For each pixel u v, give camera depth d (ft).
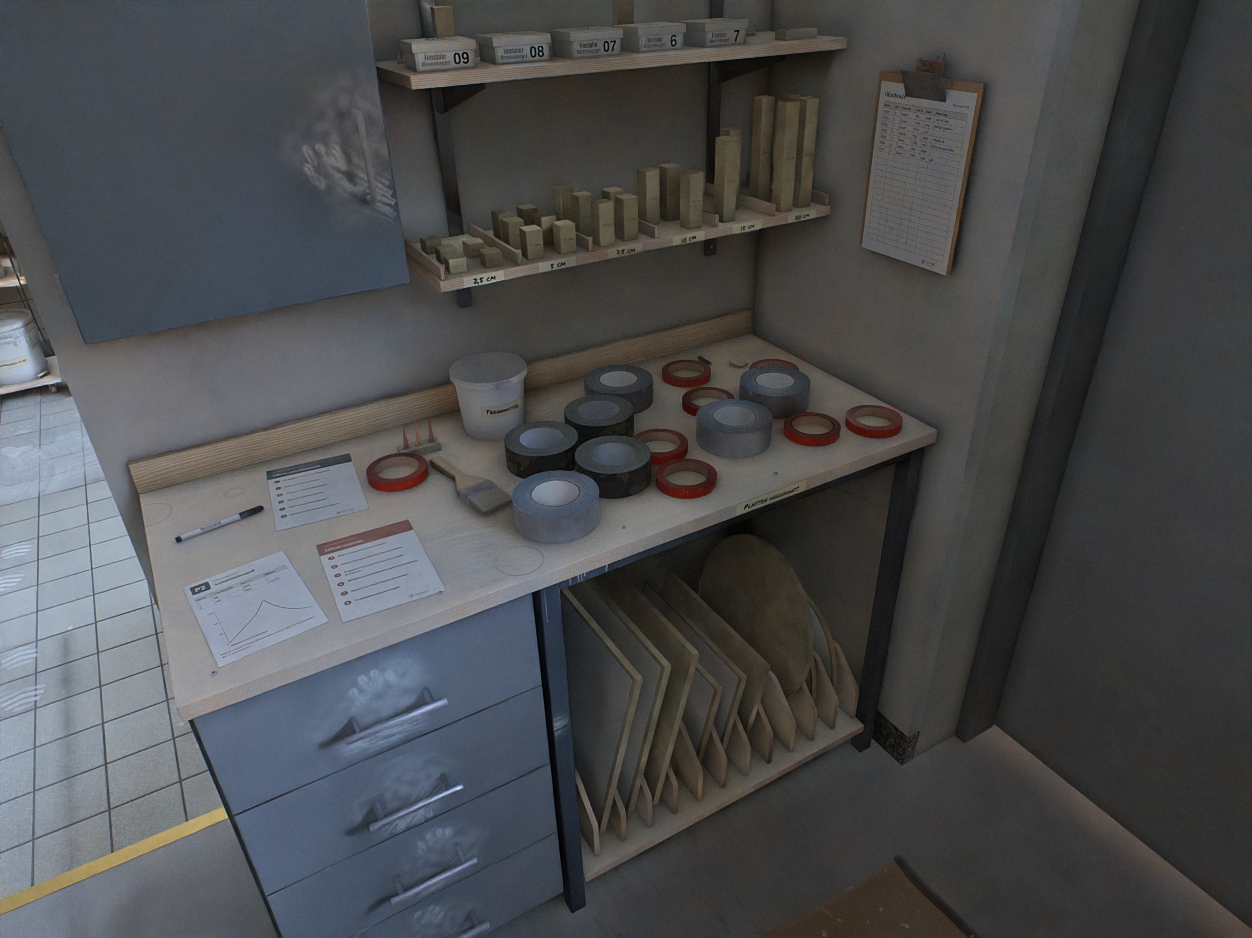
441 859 4.848
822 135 5.581
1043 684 6.489
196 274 3.903
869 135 5.239
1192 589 5.250
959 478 5.391
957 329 5.075
